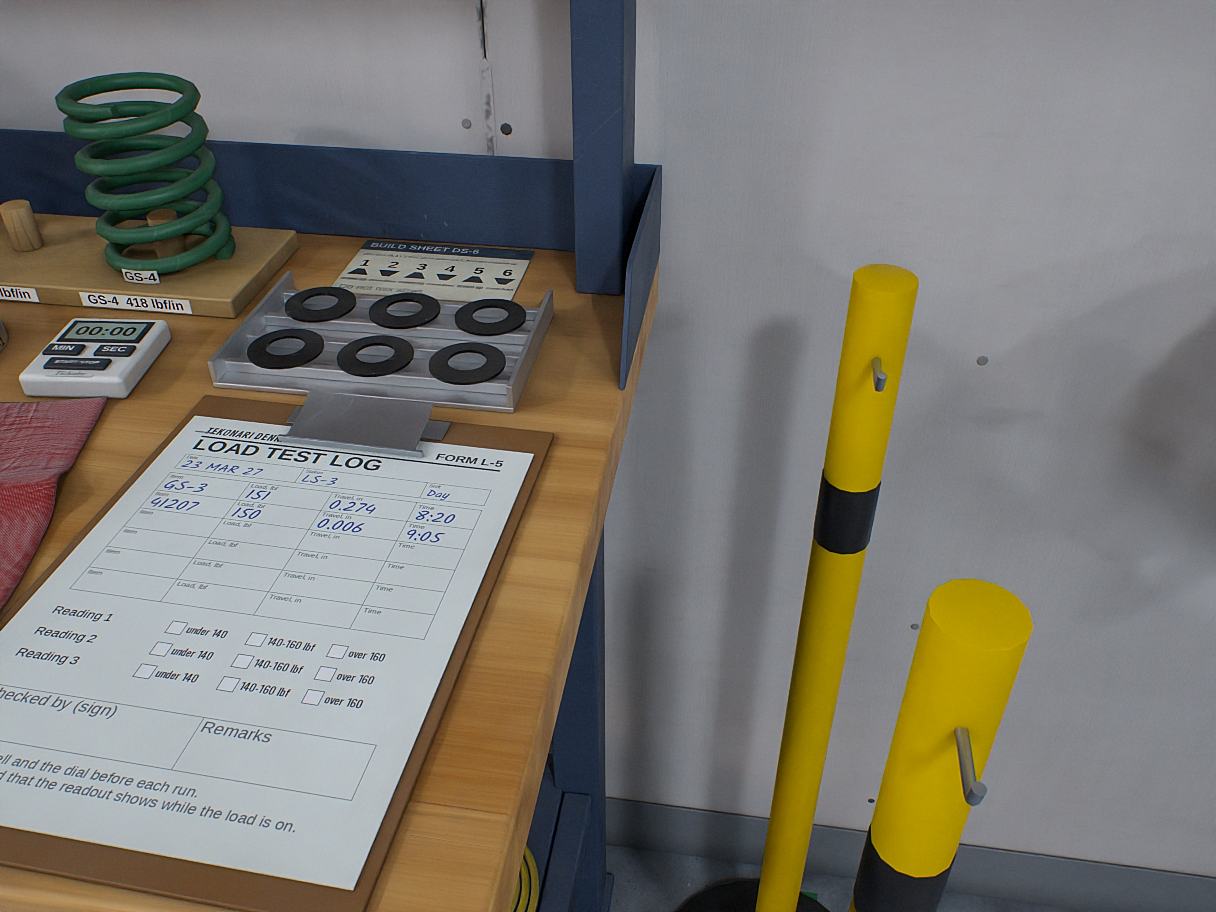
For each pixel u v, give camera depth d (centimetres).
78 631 49.4
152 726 44.9
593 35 66.3
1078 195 77.5
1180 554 95.3
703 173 80.9
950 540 98.5
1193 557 95.3
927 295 84.1
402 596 51.3
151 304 74.9
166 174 79.1
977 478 93.8
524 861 105.3
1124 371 85.4
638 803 130.0
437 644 48.7
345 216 84.7
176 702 46.0
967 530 97.5
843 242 82.5
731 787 125.9
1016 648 41.2
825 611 81.9
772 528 101.0
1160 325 82.5
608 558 106.7
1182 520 93.1
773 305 86.7
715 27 74.4
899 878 50.9
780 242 83.3
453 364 68.8
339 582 52.1
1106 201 77.4
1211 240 77.9
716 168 80.5
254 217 86.0
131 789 42.3
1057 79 72.9
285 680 47.0
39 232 80.3
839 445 72.9
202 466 59.9
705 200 82.2
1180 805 115.5
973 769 42.1
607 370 68.9
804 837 100.5
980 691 42.3
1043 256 80.7
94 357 67.2
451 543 54.4
